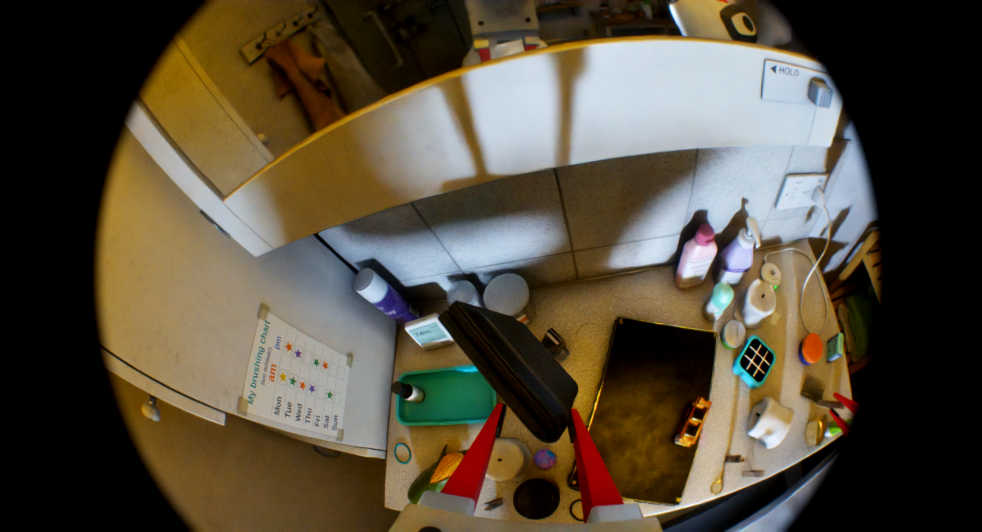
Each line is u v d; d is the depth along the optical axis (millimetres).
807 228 423
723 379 423
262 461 610
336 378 489
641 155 360
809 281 412
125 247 156
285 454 702
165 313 211
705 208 428
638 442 408
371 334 612
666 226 474
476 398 563
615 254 547
